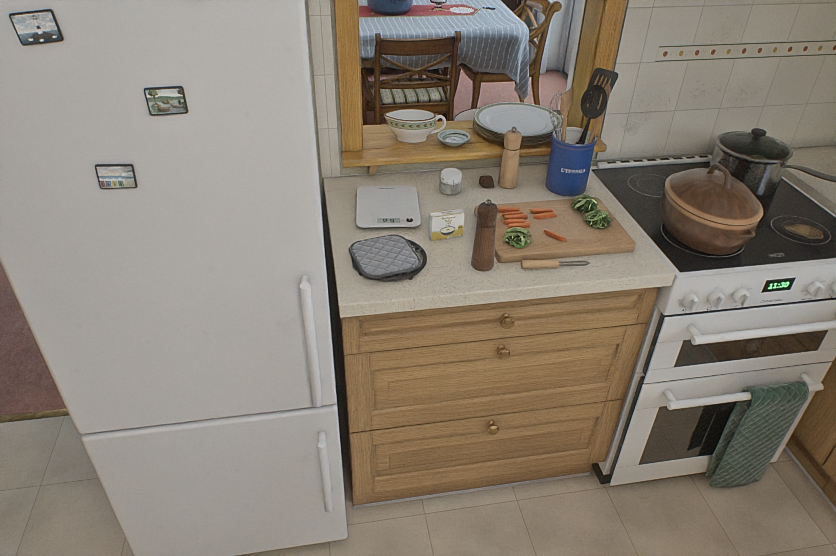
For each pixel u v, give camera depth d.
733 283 1.579
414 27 3.724
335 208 1.740
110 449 1.495
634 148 2.009
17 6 0.927
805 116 2.051
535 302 1.546
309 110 1.096
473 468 1.902
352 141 1.819
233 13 0.983
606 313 1.618
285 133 1.112
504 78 4.115
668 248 1.620
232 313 1.322
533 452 1.915
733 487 2.113
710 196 1.544
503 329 1.581
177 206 1.158
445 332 1.554
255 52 1.023
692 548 1.934
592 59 1.815
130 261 1.208
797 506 2.059
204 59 1.016
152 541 1.730
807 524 2.007
